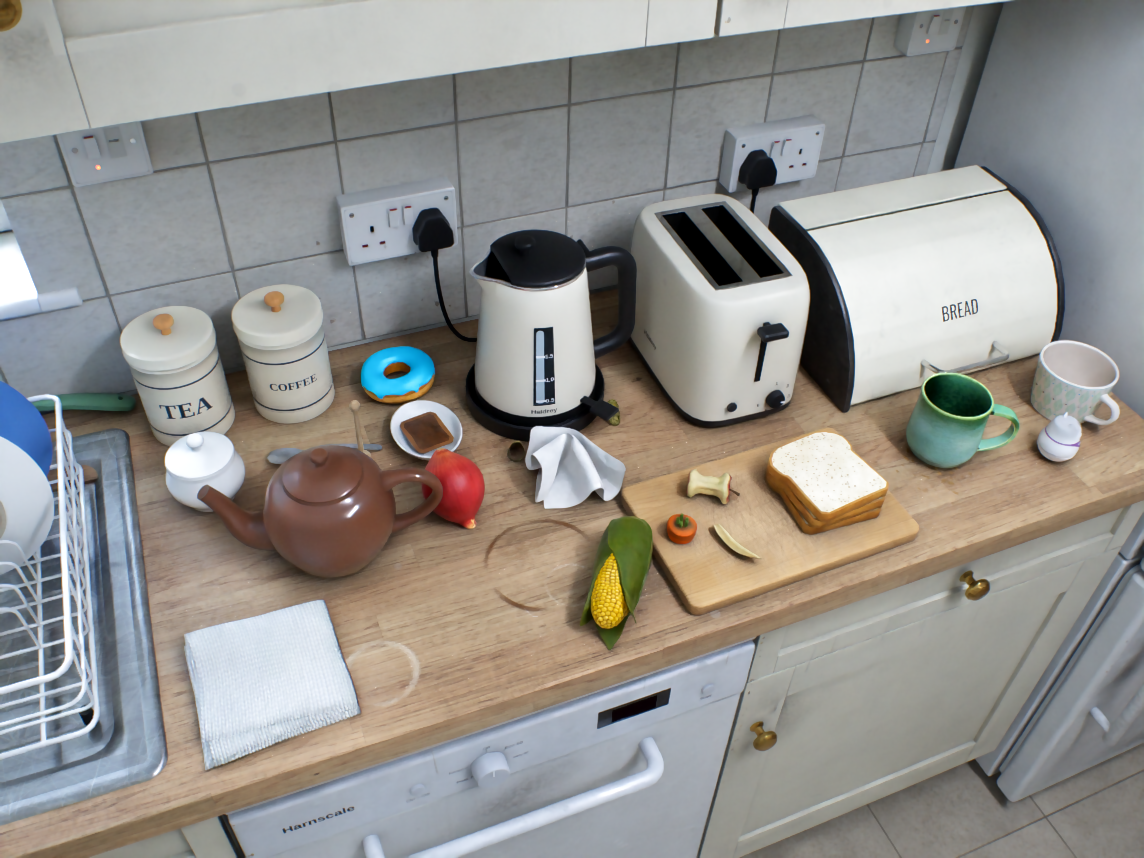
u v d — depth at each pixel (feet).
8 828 2.867
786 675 4.096
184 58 2.476
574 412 4.138
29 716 2.874
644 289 4.281
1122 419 4.310
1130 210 4.211
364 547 3.418
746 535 3.697
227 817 3.414
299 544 3.351
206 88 2.545
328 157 3.937
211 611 3.460
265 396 4.075
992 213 4.471
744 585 3.526
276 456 4.009
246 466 3.979
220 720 3.107
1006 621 4.696
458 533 3.750
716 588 3.514
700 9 2.929
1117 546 4.562
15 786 2.955
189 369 3.804
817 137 4.662
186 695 3.214
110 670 3.285
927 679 4.787
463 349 4.554
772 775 4.832
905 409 4.324
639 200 4.655
